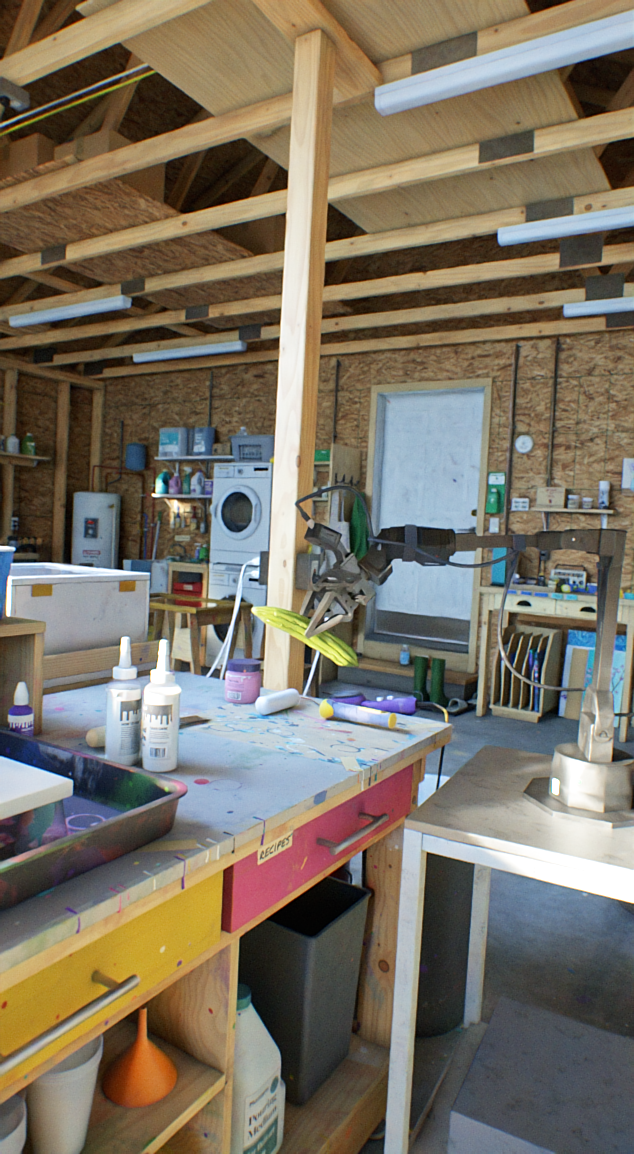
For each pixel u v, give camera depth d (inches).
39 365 278.07
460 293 222.61
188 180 174.08
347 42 85.20
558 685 207.32
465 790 48.01
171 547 272.87
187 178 174.06
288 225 84.85
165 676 41.62
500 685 205.52
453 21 84.85
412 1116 59.92
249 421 265.79
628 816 43.72
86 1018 26.68
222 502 239.03
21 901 26.66
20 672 48.09
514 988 77.97
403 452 238.59
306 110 83.25
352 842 43.35
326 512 249.30
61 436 291.45
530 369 211.89
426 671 204.86
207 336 233.91
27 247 164.17
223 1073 40.54
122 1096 37.99
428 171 115.70
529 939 87.84
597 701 45.09
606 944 87.46
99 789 36.87
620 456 199.41
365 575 46.39
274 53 92.39
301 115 83.62
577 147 104.55
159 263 171.13
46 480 290.89
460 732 181.05
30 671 47.54
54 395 290.94
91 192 134.91
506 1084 47.18
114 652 66.57
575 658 203.67
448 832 41.55
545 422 209.96
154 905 29.66
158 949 32.23
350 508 237.99
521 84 96.11
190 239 155.68
